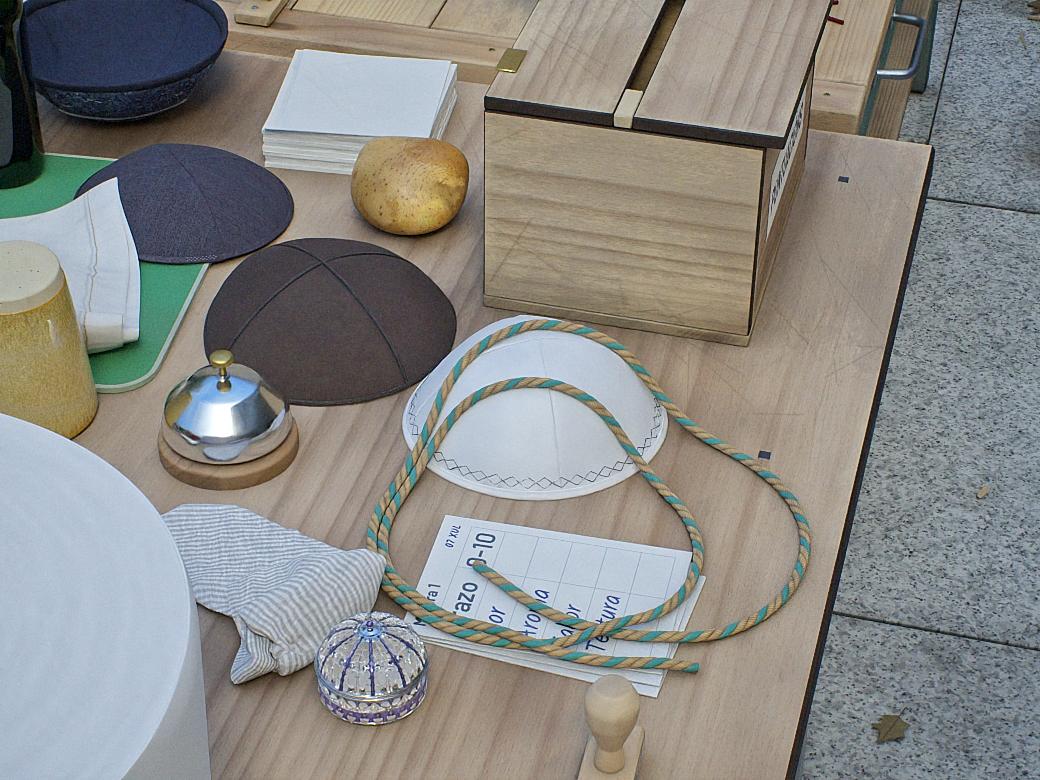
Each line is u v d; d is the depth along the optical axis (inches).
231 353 54.04
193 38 69.63
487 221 58.95
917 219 64.42
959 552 104.45
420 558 52.31
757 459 55.40
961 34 145.29
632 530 53.19
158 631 35.87
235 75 70.59
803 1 61.19
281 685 48.91
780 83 57.53
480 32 77.27
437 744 47.55
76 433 55.68
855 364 58.62
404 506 53.81
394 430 56.17
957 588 102.45
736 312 58.61
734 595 51.40
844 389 57.75
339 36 76.94
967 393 114.34
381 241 63.07
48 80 65.10
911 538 105.22
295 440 55.14
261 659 48.51
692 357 58.80
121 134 67.61
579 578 51.57
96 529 37.96
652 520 53.49
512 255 59.36
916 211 64.63
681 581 51.53
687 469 55.06
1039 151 133.59
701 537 53.02
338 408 56.87
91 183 63.85
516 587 50.93
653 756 47.34
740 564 52.26
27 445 39.88
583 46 59.00
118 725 34.06
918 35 85.16
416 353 57.77
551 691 48.85
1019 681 97.67
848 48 76.63
